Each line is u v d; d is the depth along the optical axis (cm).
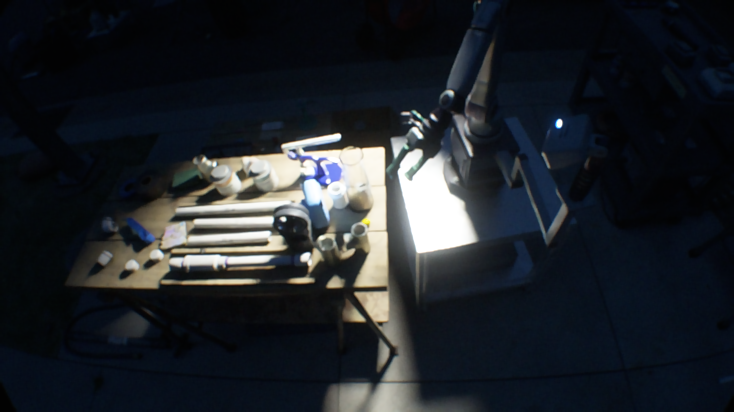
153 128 270.6
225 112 271.6
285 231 91.5
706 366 128.5
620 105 158.7
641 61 140.3
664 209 153.8
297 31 340.0
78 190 236.5
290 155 109.8
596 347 142.4
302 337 160.3
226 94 288.7
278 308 141.2
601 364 138.0
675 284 152.8
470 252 149.3
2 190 254.8
